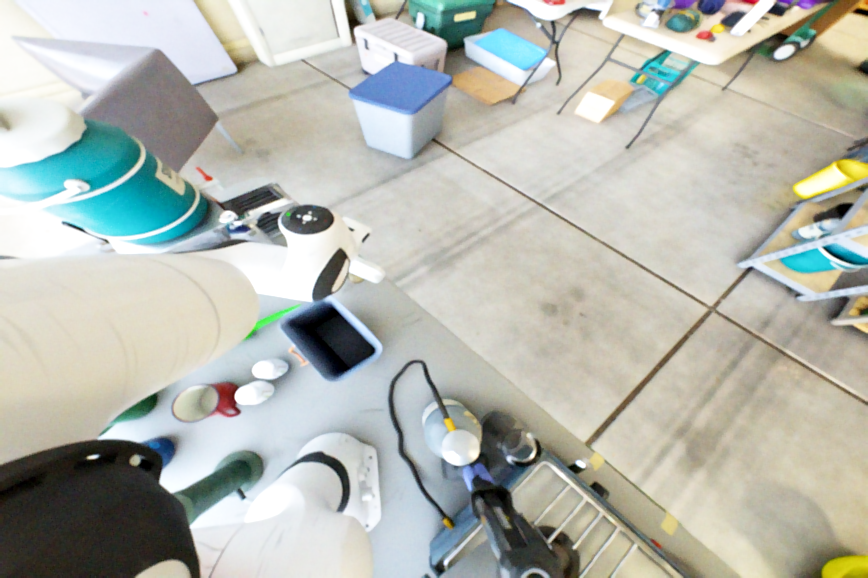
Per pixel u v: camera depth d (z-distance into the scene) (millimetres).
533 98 2467
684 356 1431
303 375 649
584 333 1465
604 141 2229
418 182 1922
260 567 244
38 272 115
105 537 75
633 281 1628
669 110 2478
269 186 914
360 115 1791
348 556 257
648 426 1270
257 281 382
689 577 461
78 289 117
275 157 1972
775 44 3212
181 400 562
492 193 1906
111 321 118
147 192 529
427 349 691
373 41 2151
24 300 102
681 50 1559
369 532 525
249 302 203
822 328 1542
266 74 2451
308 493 355
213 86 2332
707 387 1364
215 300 171
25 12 1692
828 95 2728
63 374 102
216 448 576
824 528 1124
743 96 2646
